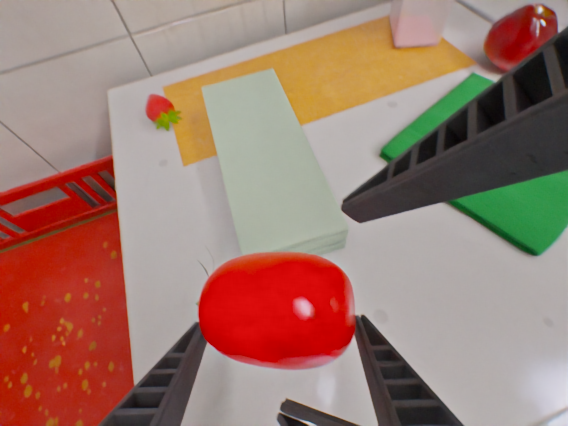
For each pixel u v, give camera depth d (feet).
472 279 0.870
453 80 1.323
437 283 0.874
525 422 0.691
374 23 1.617
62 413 1.549
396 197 0.314
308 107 1.320
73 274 1.963
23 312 1.860
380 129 1.214
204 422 0.753
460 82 1.229
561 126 0.203
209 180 1.163
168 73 1.571
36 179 1.926
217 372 0.809
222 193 1.124
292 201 0.897
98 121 1.772
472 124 0.250
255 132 1.064
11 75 1.440
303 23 1.752
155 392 0.352
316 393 0.761
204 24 1.568
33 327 1.803
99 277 1.933
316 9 1.716
